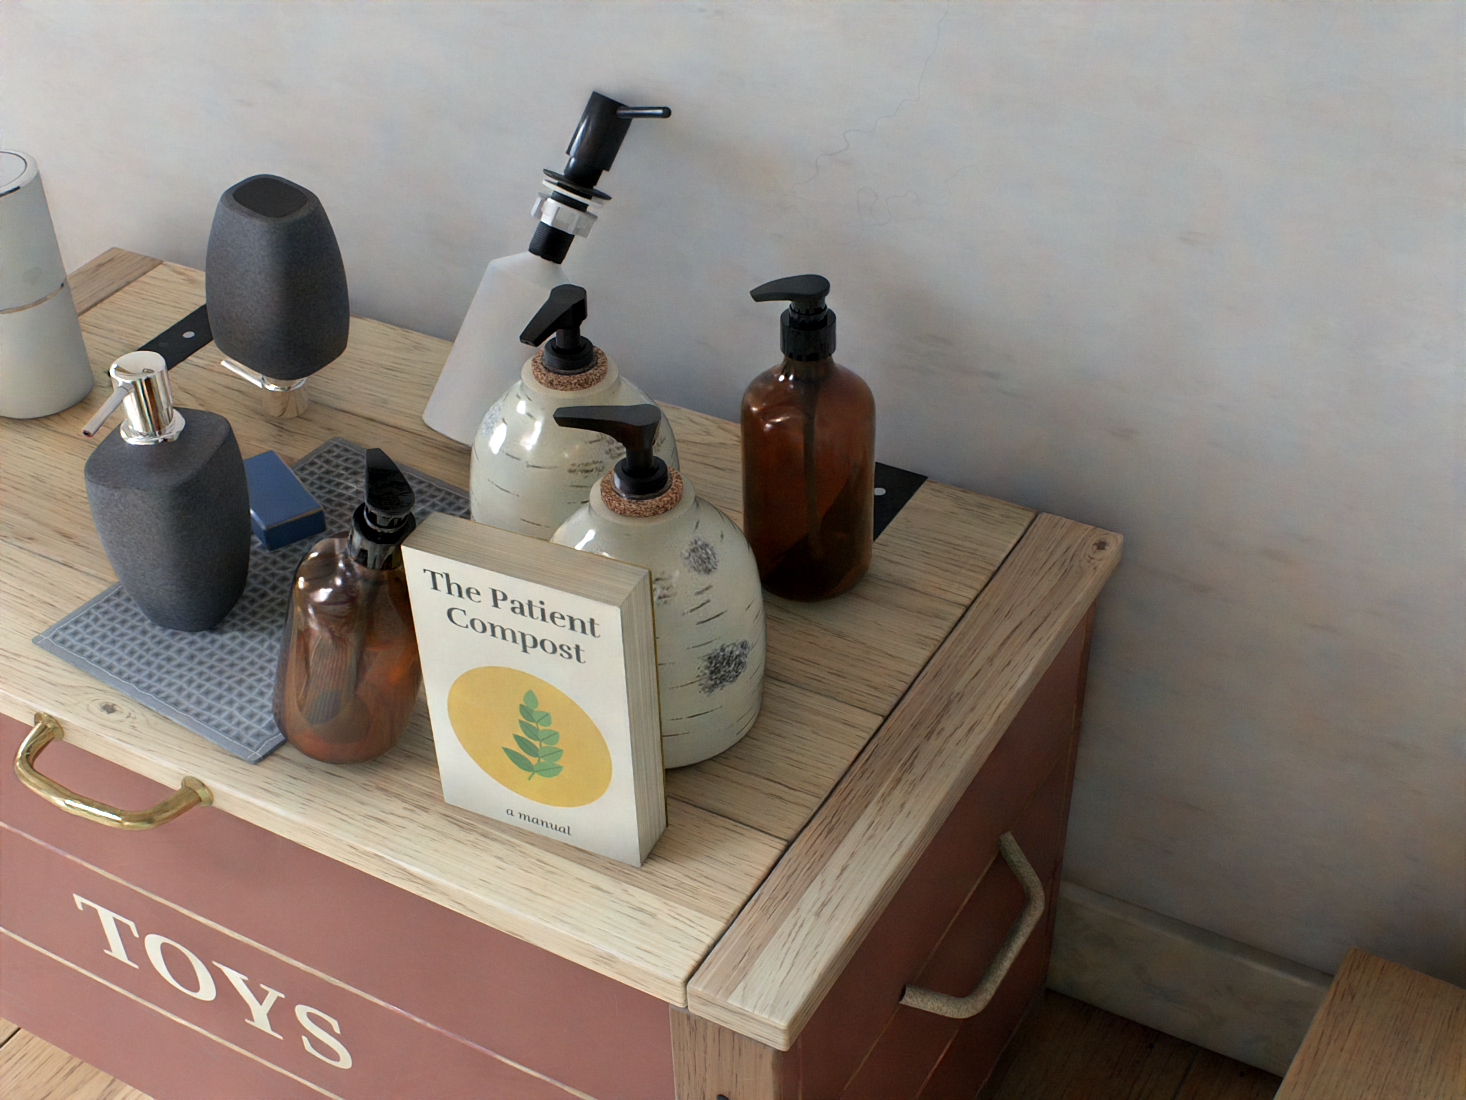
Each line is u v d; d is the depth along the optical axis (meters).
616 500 0.975
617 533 0.977
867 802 1.018
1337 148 1.014
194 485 1.062
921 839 1.004
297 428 1.307
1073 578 1.160
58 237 1.603
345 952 1.103
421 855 0.996
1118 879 1.424
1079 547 1.183
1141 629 1.273
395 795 1.031
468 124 1.305
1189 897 1.398
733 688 1.019
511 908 0.967
